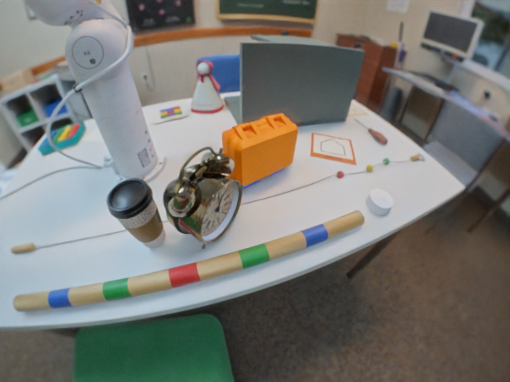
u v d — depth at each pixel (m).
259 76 0.442
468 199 1.374
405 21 1.607
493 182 1.217
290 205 0.369
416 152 0.531
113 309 0.217
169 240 0.306
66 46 0.191
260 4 1.720
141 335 0.382
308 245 0.294
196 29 1.710
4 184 0.637
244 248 0.284
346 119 0.626
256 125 0.350
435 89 1.232
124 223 0.228
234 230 0.327
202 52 1.916
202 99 0.605
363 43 1.842
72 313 0.199
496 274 0.851
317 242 0.299
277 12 1.825
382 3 1.760
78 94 1.232
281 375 0.631
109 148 0.335
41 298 0.182
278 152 0.371
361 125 0.624
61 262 0.250
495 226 1.143
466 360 0.550
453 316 0.729
